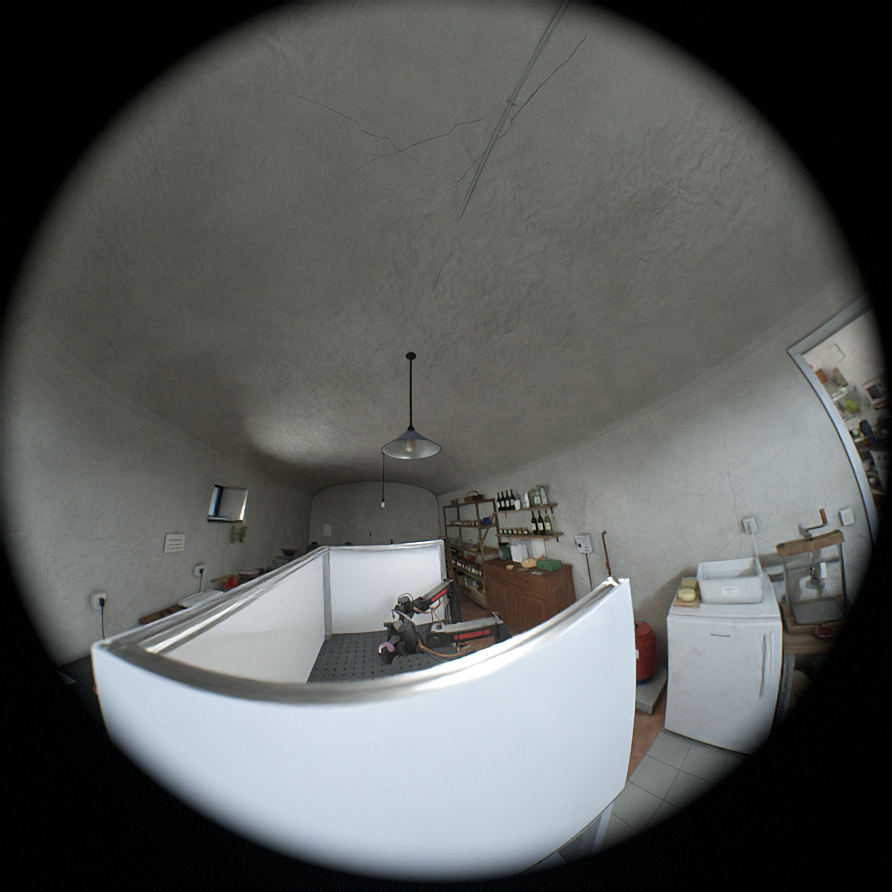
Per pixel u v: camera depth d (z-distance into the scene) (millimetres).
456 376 1432
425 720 96
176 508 742
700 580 418
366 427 2095
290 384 1207
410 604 718
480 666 154
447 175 394
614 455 1364
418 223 546
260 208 330
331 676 495
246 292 567
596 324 880
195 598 626
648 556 923
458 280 786
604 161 252
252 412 1239
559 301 843
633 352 938
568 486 1796
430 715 101
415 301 868
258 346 835
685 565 659
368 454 2980
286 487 2825
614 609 215
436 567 1286
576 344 1036
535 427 1925
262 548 1892
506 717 108
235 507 1582
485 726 99
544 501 1965
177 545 679
